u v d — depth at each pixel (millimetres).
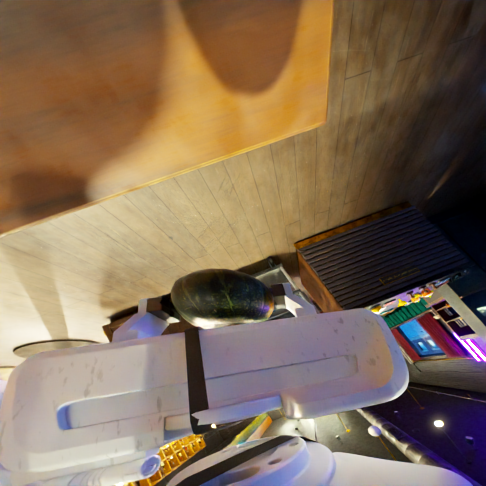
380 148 895
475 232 1622
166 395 79
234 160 719
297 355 87
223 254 1154
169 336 89
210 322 112
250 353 87
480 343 2864
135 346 85
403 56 624
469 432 2536
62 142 135
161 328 117
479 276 1547
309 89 157
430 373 4618
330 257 1248
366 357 88
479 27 628
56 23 98
